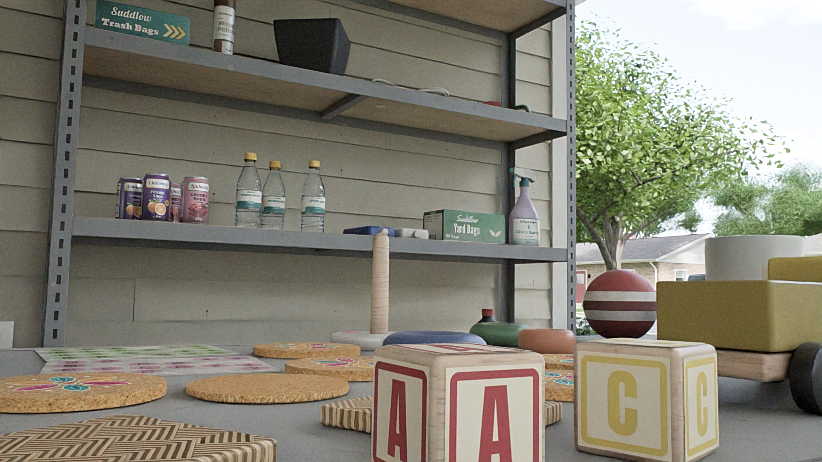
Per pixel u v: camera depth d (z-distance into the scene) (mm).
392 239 1817
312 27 1823
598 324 804
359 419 267
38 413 297
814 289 349
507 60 2515
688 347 233
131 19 1589
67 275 1412
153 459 187
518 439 190
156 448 200
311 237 1699
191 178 1622
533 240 2180
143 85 1846
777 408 345
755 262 1694
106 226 1459
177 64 1684
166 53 1550
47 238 1684
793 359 330
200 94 1923
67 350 572
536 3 2260
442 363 180
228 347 648
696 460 229
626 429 230
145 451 196
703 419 233
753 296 331
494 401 187
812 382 320
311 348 573
